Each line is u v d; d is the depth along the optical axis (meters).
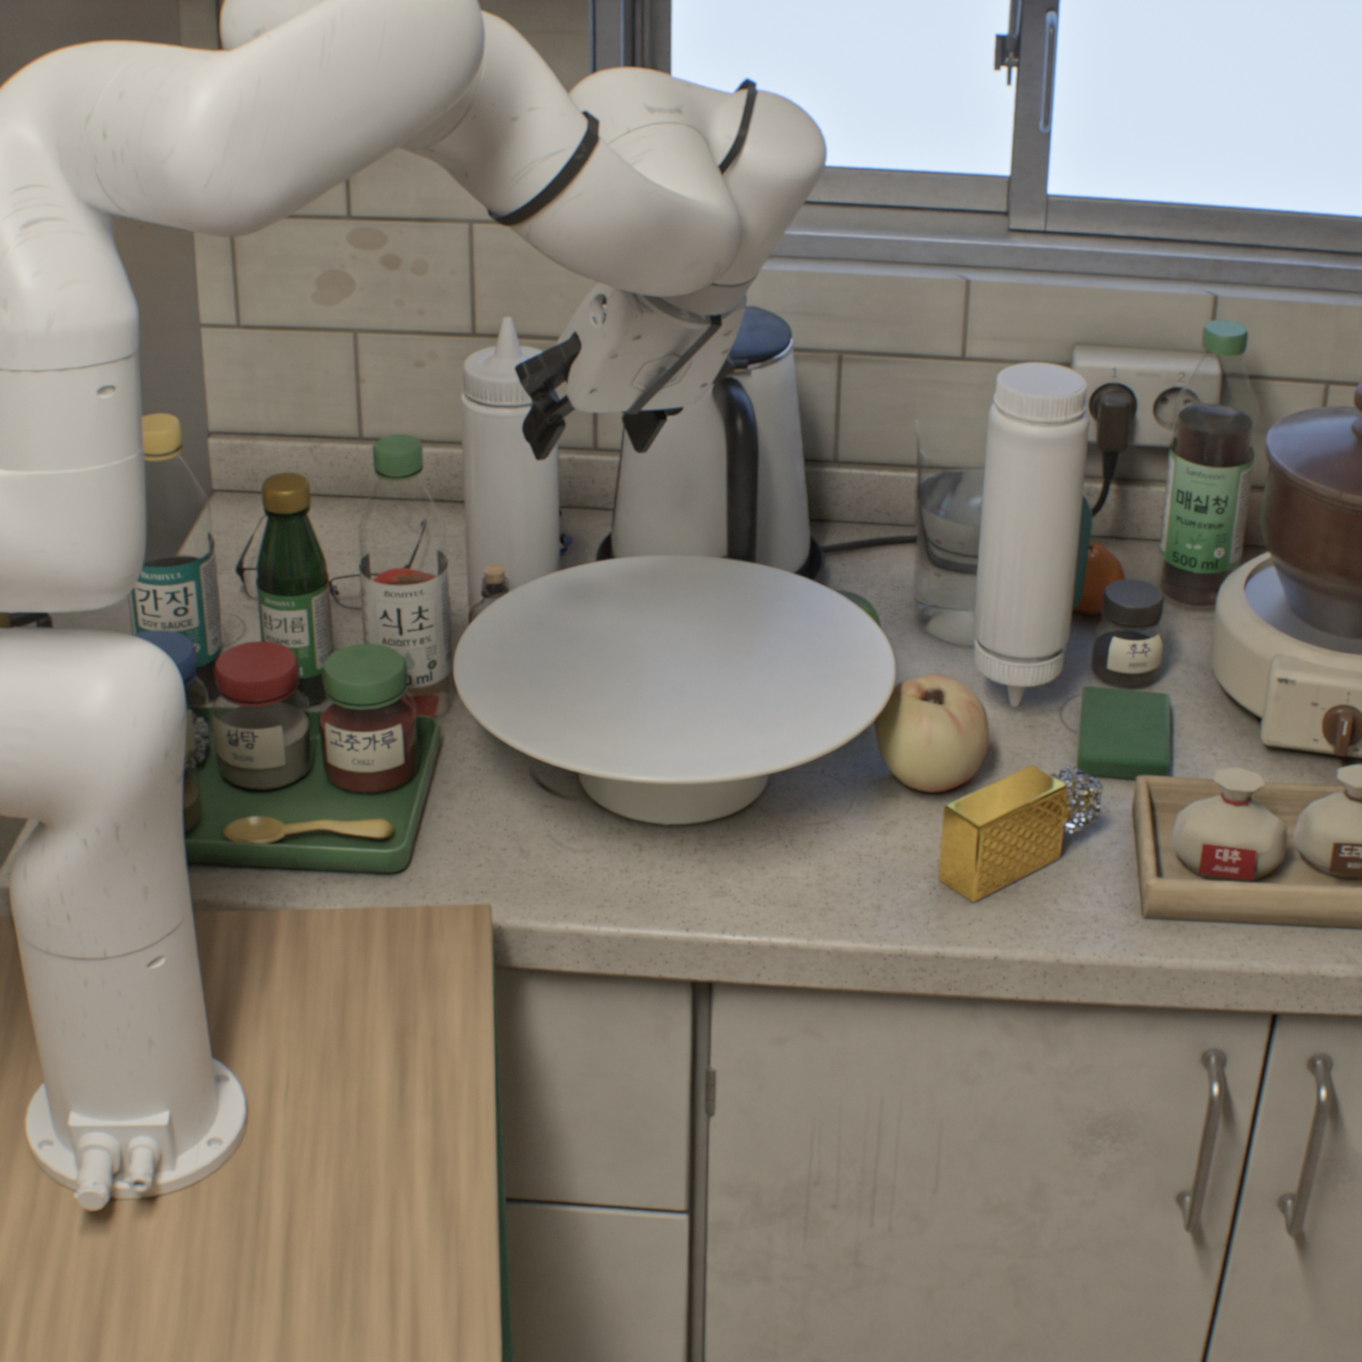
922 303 1.980
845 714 1.639
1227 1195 1.685
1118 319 1.970
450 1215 1.309
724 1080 1.670
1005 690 1.847
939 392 2.019
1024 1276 1.740
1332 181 1.958
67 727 1.180
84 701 1.183
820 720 1.633
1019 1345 1.777
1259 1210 1.690
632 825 1.690
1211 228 1.981
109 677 1.189
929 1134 1.678
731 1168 1.710
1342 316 1.948
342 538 2.044
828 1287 1.762
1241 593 1.820
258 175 1.096
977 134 2.011
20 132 1.139
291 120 1.101
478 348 2.037
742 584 1.791
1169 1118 1.653
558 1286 1.786
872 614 1.803
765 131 1.422
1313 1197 1.679
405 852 1.631
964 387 2.014
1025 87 1.937
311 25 1.107
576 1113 1.697
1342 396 1.984
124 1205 1.307
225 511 2.084
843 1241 1.737
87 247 1.139
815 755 1.595
